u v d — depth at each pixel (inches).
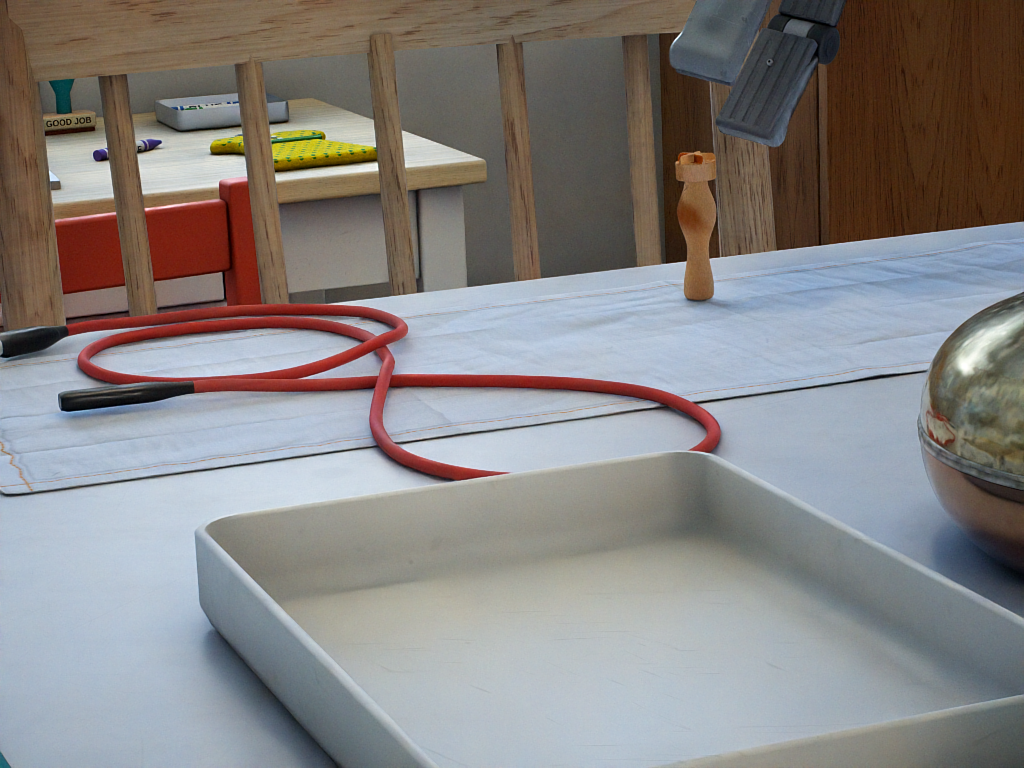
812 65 39.36
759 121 39.09
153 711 22.96
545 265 121.68
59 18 48.81
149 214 83.70
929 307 37.57
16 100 48.57
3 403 34.27
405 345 36.62
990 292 38.37
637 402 32.87
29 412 33.65
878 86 105.23
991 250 41.32
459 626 24.48
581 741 21.51
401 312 39.00
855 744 19.16
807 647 23.51
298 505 25.57
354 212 94.61
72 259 82.70
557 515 26.58
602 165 121.69
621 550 26.58
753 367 34.43
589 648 23.73
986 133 107.50
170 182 92.90
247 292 85.63
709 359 34.98
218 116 105.93
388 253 51.58
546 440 31.41
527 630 24.29
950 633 22.42
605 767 20.94
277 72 115.10
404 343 36.74
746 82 39.45
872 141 105.65
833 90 104.53
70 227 82.47
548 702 22.43
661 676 22.94
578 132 120.91
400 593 25.52
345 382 34.10
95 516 29.04
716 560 26.12
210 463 30.91
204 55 50.06
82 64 49.15
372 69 51.28
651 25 52.40
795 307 38.01
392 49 51.30
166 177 94.08
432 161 95.09
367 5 51.07
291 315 39.13
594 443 31.18
